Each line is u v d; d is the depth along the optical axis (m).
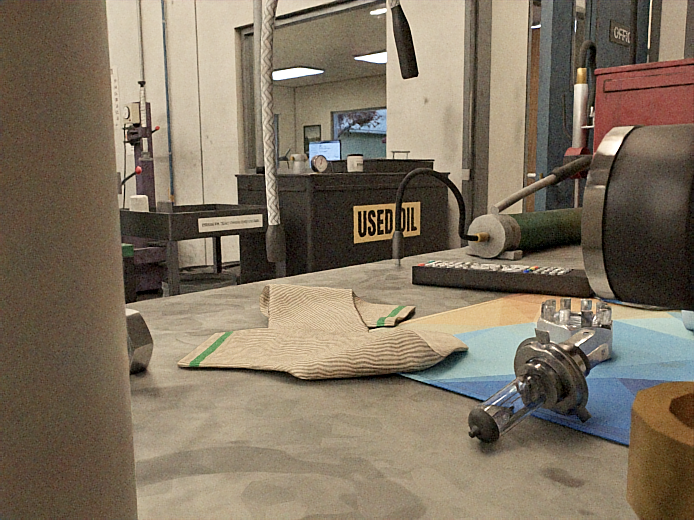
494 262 0.858
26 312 0.106
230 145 4.941
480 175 3.571
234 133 4.889
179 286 2.303
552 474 0.261
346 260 2.877
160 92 5.553
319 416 0.325
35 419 0.109
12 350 0.104
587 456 0.277
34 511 0.110
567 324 0.404
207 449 0.287
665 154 0.174
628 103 1.426
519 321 0.515
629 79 1.415
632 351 0.428
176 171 5.517
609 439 0.291
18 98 0.103
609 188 0.180
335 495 0.246
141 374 0.395
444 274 0.671
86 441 0.123
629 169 0.178
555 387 0.298
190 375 0.392
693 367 0.392
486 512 0.232
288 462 0.274
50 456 0.113
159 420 0.321
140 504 0.240
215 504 0.240
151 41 5.561
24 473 0.107
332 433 0.304
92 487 0.125
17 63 0.103
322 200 2.732
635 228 0.175
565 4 2.178
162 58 5.470
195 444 0.293
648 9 2.737
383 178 3.011
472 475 0.261
